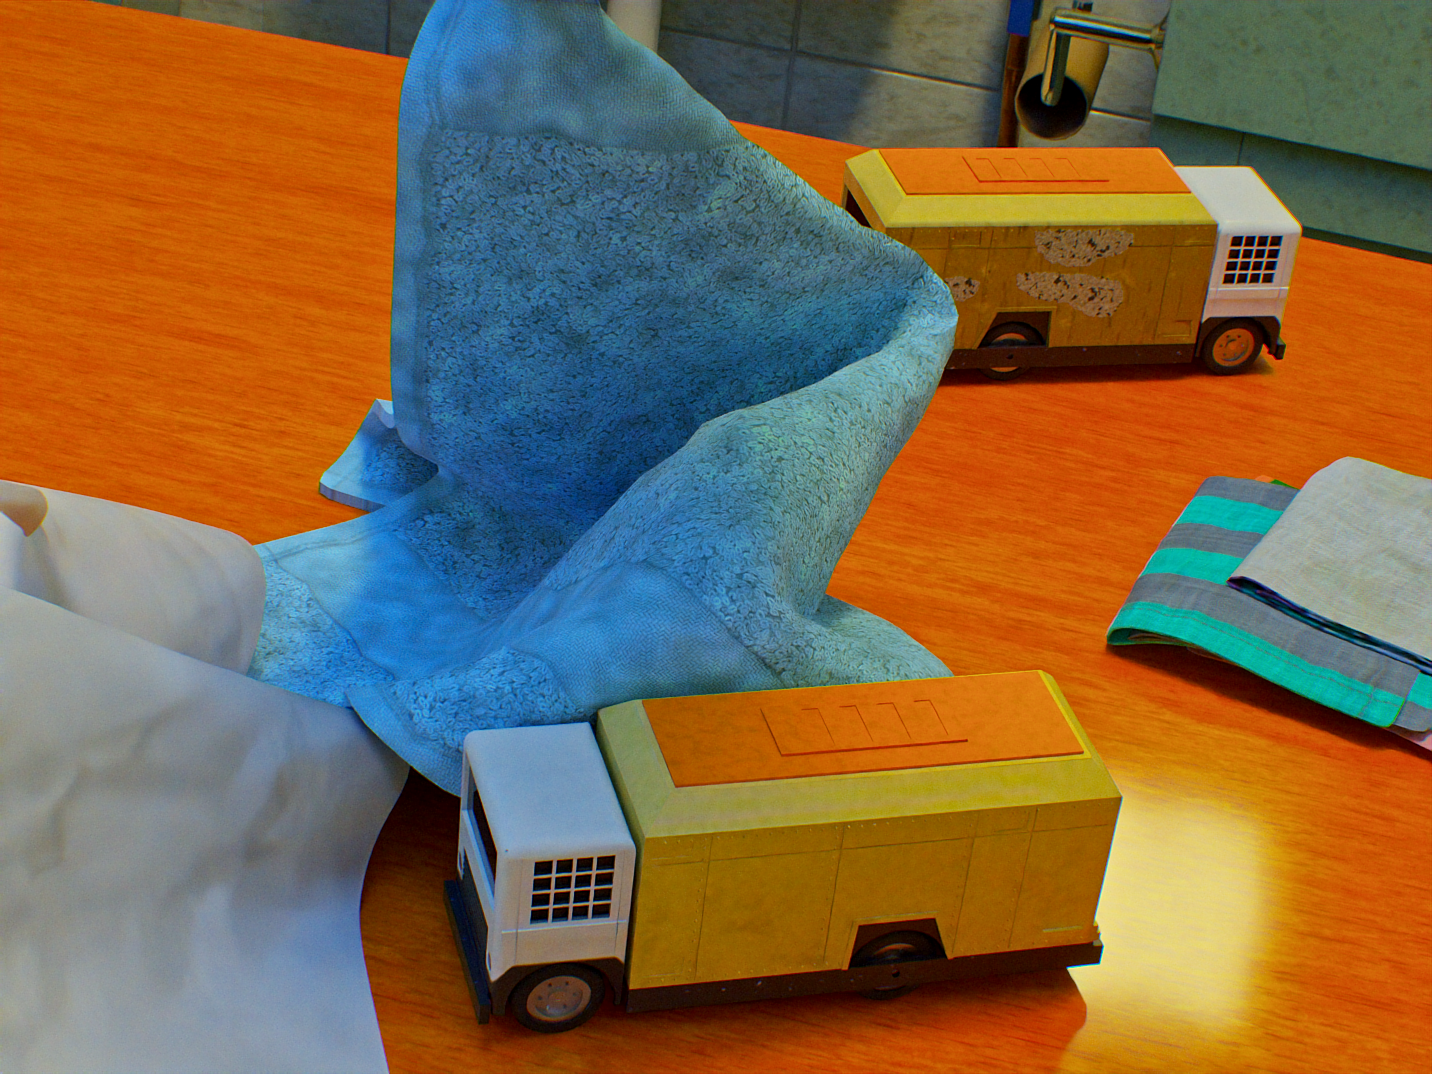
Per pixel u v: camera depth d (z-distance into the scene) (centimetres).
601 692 66.7
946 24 204.7
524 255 70.8
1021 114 172.1
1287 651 80.5
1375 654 80.8
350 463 85.3
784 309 73.8
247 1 216.7
